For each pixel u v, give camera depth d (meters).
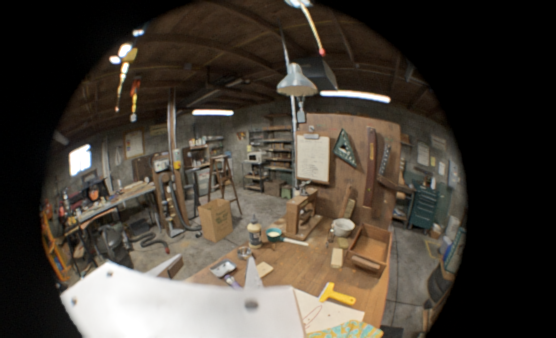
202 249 2.232
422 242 1.545
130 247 2.009
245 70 1.870
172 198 2.420
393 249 1.701
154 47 0.624
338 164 0.875
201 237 2.531
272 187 4.102
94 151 2.119
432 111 0.785
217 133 5.121
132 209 3.464
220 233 2.435
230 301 0.059
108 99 1.160
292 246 0.788
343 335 0.291
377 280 0.468
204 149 4.571
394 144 0.572
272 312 0.052
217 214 2.318
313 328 0.363
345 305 0.414
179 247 2.266
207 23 0.526
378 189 0.740
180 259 0.151
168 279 0.124
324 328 0.352
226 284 0.579
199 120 4.441
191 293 0.063
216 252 2.167
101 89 0.753
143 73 1.069
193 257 2.057
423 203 1.601
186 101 2.200
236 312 0.052
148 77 1.251
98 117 1.348
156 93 1.983
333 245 0.753
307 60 1.069
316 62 1.025
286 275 0.609
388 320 0.756
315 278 0.571
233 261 0.710
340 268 0.595
